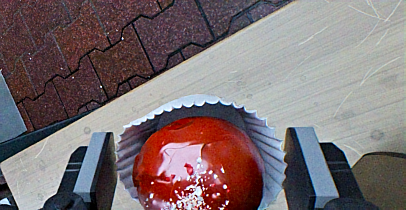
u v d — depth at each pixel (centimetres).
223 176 13.4
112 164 16.4
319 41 25.0
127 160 17.0
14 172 49.4
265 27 26.7
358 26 23.5
